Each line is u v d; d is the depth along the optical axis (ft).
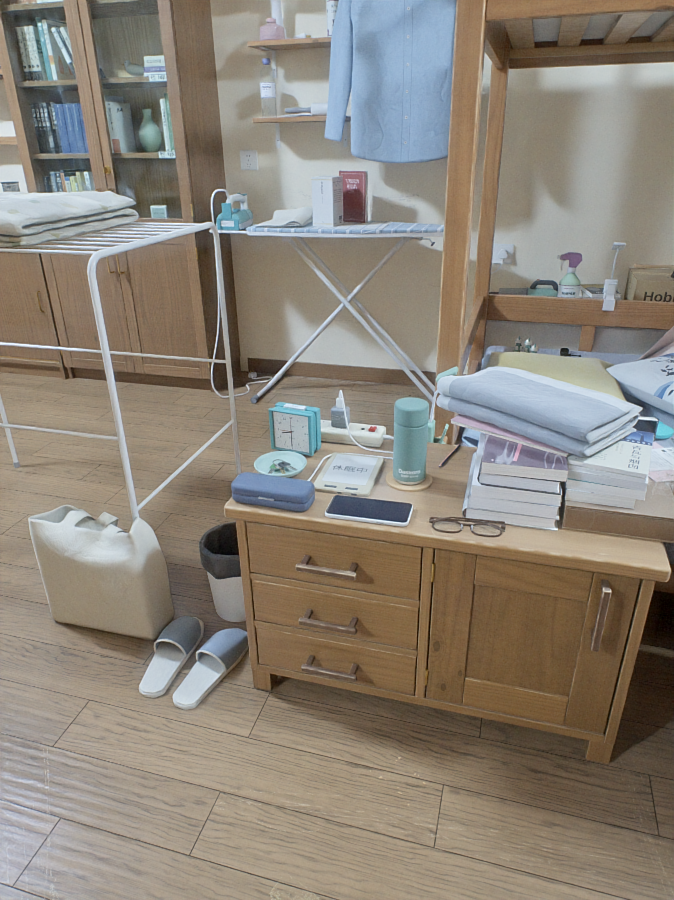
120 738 4.428
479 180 9.057
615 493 3.628
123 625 5.258
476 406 4.062
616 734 4.051
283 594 4.319
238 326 11.080
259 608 4.437
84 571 5.014
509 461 3.668
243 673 4.952
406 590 4.018
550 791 4.026
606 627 3.733
